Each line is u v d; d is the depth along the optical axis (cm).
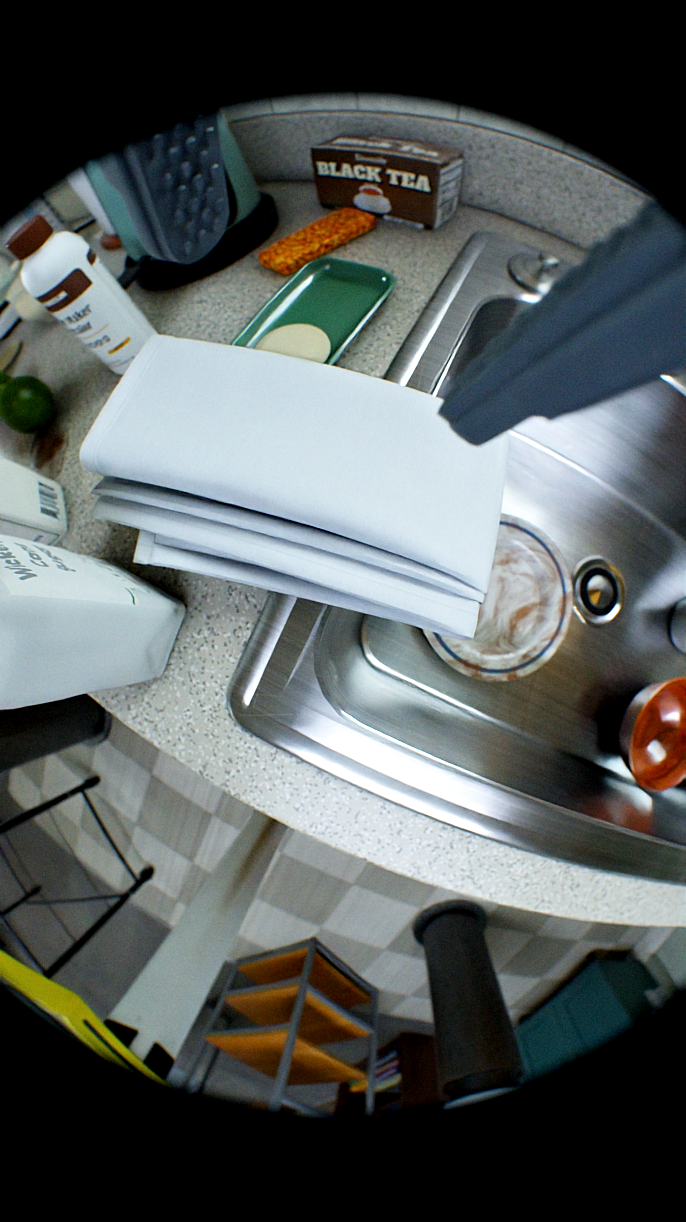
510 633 36.1
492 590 36.5
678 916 15.8
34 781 121.8
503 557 36.6
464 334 20.6
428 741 21.8
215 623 21.0
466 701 36.6
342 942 104.9
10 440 24.5
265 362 15.5
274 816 20.0
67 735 96.9
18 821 70.9
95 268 13.0
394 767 19.3
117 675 15.7
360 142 14.5
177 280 22.5
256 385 15.6
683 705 31.1
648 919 16.4
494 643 36.2
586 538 36.1
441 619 16.1
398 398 16.2
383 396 16.1
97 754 118.2
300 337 20.3
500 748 27.2
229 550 16.4
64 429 23.5
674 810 26.8
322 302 21.2
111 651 14.6
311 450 15.6
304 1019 79.1
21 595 9.0
